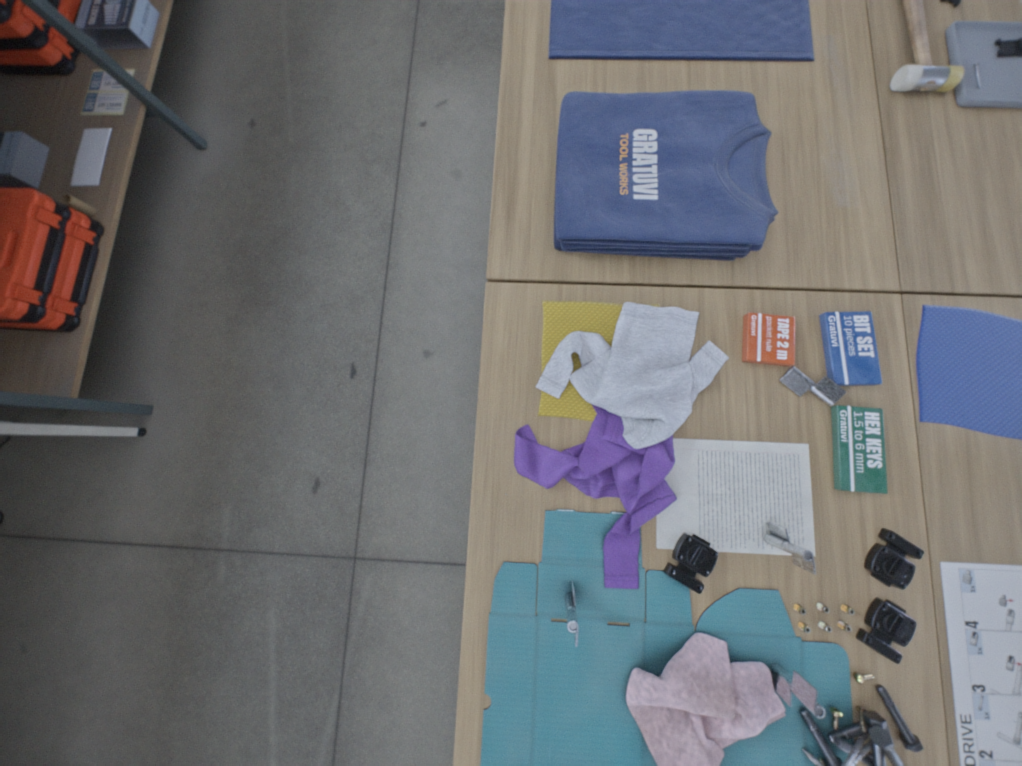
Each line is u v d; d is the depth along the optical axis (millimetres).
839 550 511
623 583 509
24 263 1088
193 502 1348
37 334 1232
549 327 573
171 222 1528
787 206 592
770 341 543
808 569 442
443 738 1204
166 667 1264
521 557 524
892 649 479
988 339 548
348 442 1363
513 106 637
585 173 560
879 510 518
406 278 1454
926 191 588
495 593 515
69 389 1198
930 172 593
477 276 1446
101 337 1459
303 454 1362
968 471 522
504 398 559
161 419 1400
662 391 533
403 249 1474
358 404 1383
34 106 1376
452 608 1264
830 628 485
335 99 1592
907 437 531
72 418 1412
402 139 1551
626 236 532
